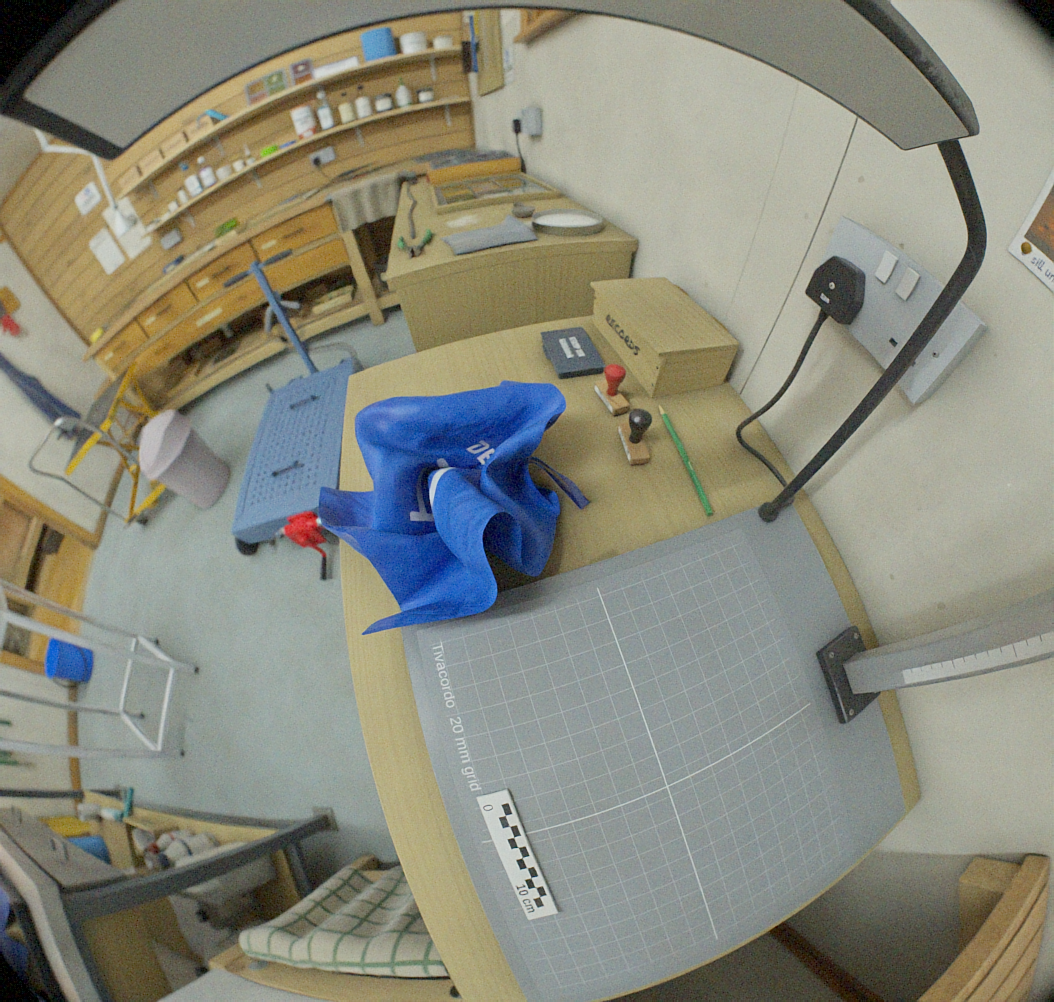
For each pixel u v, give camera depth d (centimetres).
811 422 32.1
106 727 66.9
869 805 17.3
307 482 107.8
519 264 50.3
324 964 17.0
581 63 32.6
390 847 69.8
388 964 19.3
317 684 93.0
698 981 32.5
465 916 17.3
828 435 30.2
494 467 29.8
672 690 24.9
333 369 136.5
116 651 53.7
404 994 16.9
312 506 102.6
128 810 39.2
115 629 70.1
